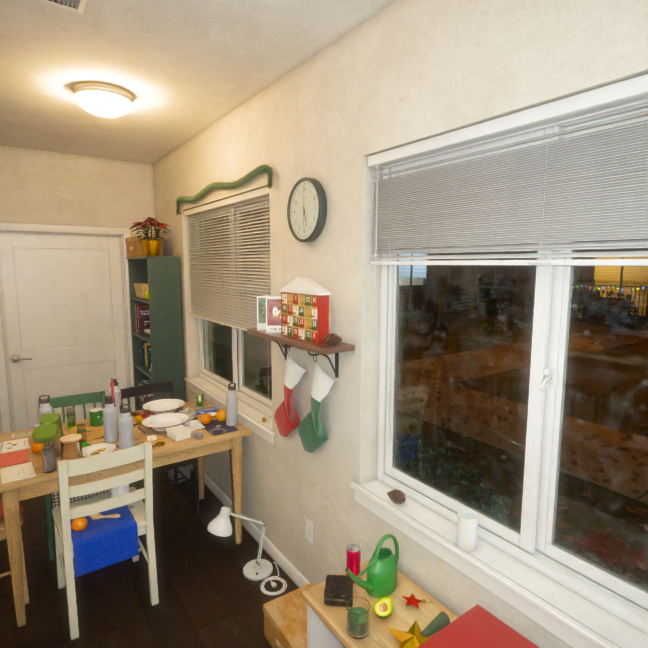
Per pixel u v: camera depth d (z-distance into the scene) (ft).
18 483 6.903
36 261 12.701
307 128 6.982
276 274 8.103
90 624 7.305
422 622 5.023
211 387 11.690
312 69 6.766
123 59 6.837
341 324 6.619
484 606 4.872
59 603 7.756
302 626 6.606
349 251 6.346
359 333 6.292
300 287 6.669
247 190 8.813
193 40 6.251
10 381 12.616
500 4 4.237
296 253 7.500
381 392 6.496
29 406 12.965
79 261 13.314
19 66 7.089
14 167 12.009
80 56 6.742
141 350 13.892
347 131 6.198
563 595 4.351
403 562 5.880
